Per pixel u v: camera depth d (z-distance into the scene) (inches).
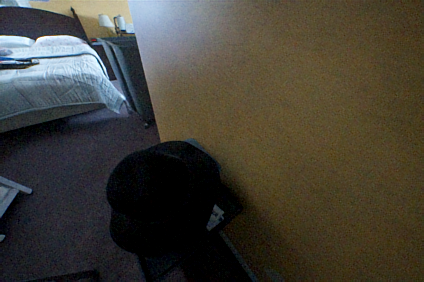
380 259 7.44
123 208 7.91
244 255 28.14
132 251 11.58
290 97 8.07
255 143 12.20
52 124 60.64
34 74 42.88
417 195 5.33
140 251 11.69
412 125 4.75
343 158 7.08
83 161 47.96
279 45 7.30
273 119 9.69
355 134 6.27
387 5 4.14
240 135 13.43
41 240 30.92
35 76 42.05
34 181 40.94
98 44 82.91
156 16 16.45
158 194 8.27
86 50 63.50
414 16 3.84
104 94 57.24
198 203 12.54
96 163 47.89
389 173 5.80
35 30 71.12
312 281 13.40
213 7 9.54
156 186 8.15
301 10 5.92
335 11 5.12
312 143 8.13
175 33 14.78
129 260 30.25
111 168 47.03
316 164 8.45
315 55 6.25
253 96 10.24
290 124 8.80
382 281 7.80
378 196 6.45
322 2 5.29
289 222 12.73
